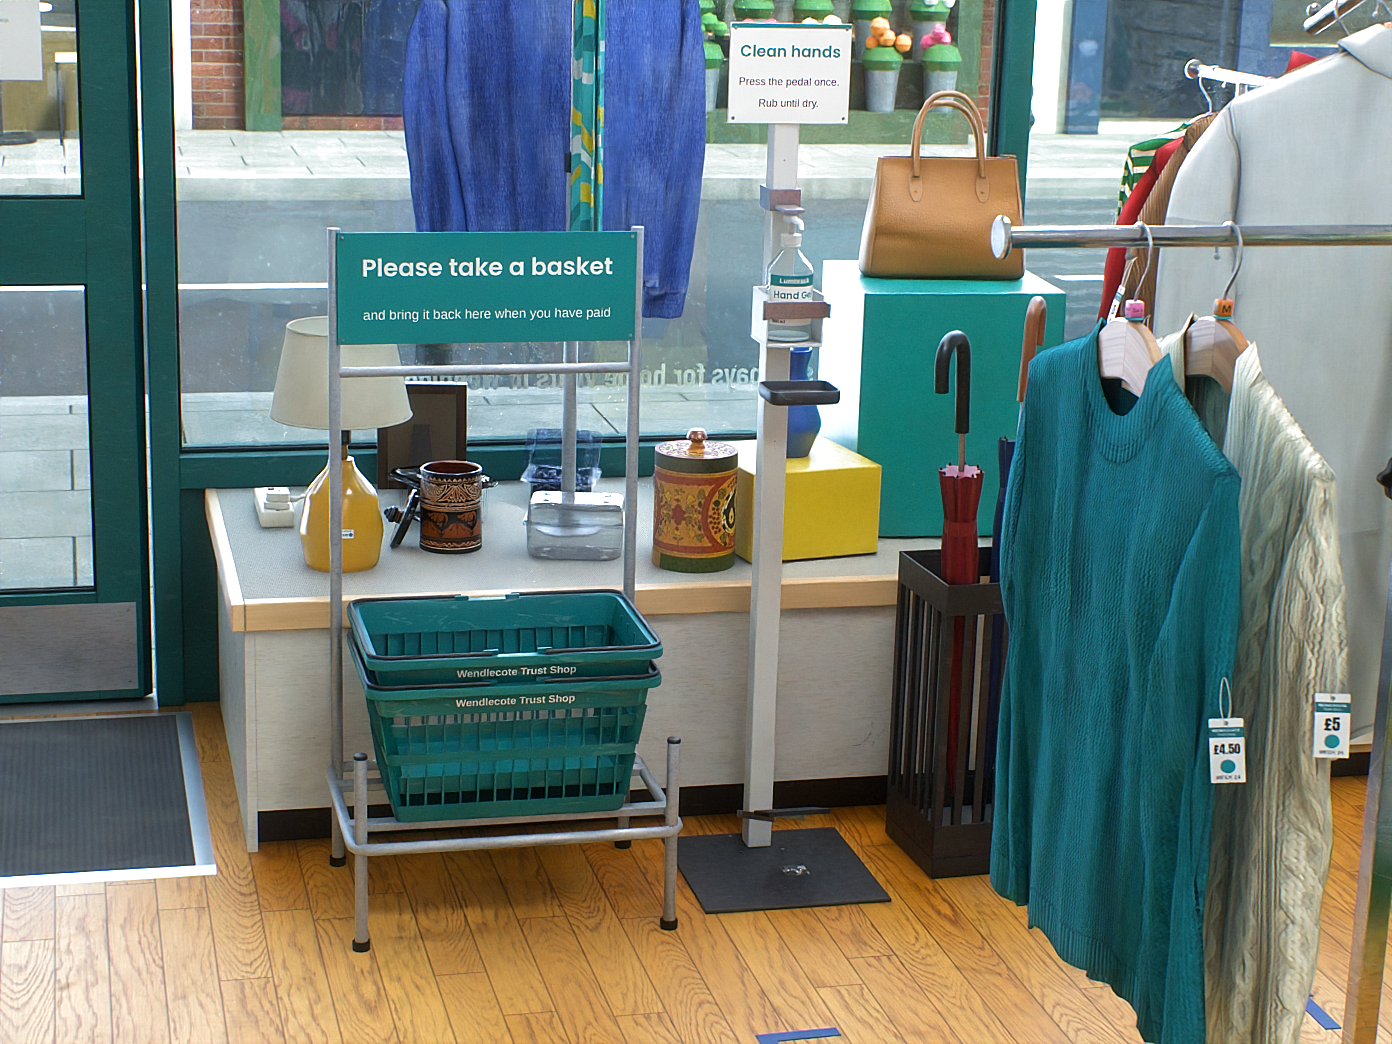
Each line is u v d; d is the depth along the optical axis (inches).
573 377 173.16
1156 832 86.39
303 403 159.64
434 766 152.70
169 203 178.71
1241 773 82.51
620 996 142.38
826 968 146.79
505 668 146.33
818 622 166.33
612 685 147.44
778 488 157.93
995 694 164.21
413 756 147.01
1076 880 93.80
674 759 148.71
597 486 188.65
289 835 163.31
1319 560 82.16
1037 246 86.62
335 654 155.90
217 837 163.50
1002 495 162.71
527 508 181.69
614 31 172.38
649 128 174.36
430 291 151.31
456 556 168.74
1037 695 97.96
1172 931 84.96
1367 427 104.78
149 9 175.05
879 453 174.52
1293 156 100.85
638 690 148.59
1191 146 103.40
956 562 155.36
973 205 176.72
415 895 155.33
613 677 147.39
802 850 163.60
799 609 165.78
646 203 175.52
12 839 161.69
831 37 151.22
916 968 147.14
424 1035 136.99
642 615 163.32
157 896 154.05
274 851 161.49
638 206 175.53
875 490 170.71
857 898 156.26
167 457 183.25
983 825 160.18
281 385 161.04
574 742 157.55
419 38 169.63
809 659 166.85
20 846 160.61
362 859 145.74
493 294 152.26
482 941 149.05
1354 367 103.91
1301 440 83.51
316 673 159.20
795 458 171.61
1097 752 91.24
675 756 148.67
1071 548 92.75
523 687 146.21
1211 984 90.54
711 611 163.87
